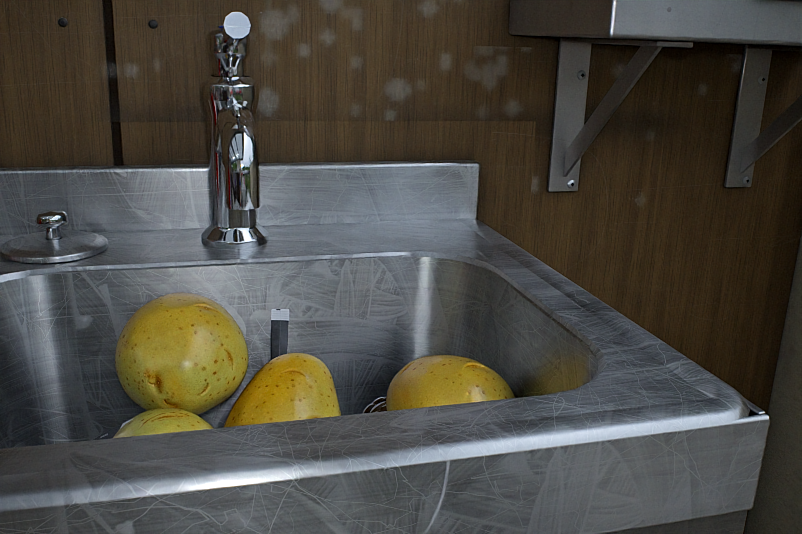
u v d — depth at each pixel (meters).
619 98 0.564
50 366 0.483
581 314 0.425
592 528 0.308
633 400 0.325
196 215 0.573
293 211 0.592
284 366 0.442
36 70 0.529
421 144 0.619
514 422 0.302
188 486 0.256
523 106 0.633
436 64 0.603
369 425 0.298
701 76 0.669
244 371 0.450
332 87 0.587
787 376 0.779
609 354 0.372
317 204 0.596
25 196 0.538
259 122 0.580
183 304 0.438
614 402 0.323
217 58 0.504
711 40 0.484
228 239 0.527
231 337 0.438
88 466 0.263
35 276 0.471
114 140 0.563
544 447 0.290
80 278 0.480
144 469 0.260
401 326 0.544
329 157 0.602
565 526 0.304
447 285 0.536
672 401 0.325
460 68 0.609
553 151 0.646
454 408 0.314
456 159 0.630
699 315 0.743
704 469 0.316
